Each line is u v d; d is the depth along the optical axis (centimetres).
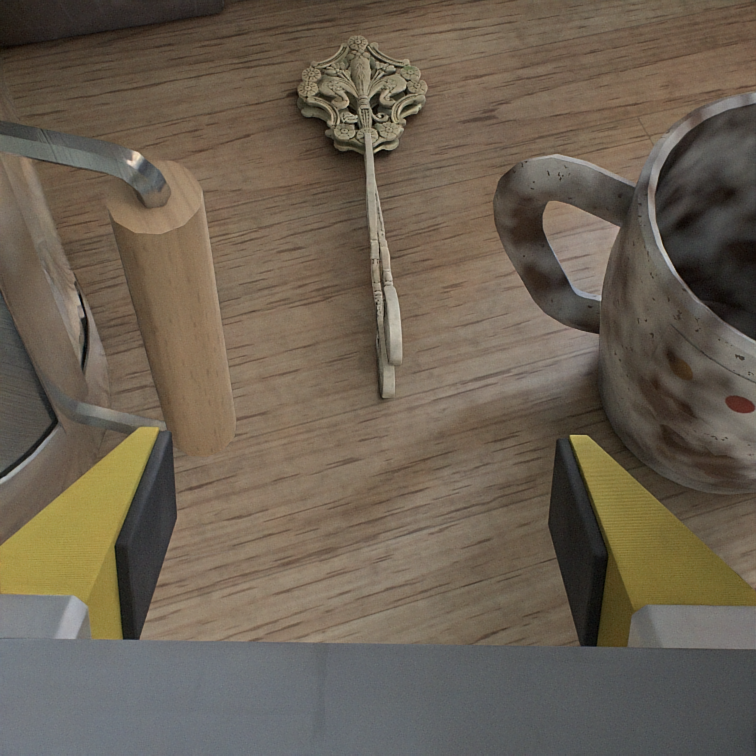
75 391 28.1
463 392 33.1
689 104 39.4
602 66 40.1
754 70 40.4
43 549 13.5
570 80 39.7
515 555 30.6
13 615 11.8
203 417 25.1
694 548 13.9
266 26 40.3
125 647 10.2
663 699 9.8
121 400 32.3
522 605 29.9
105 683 9.8
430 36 40.4
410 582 30.0
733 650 10.4
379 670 10.0
